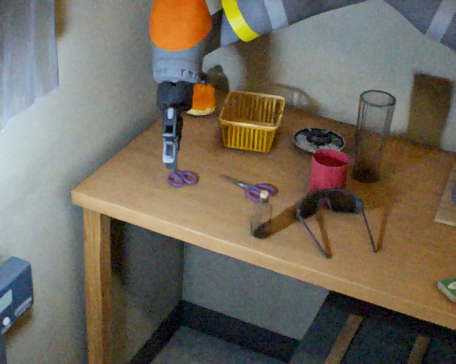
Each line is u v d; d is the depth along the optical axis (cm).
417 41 209.3
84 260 211.7
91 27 184.5
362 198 196.9
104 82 196.5
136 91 212.2
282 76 229.3
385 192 199.8
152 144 210.5
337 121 227.7
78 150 194.3
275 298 264.9
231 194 194.3
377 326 232.0
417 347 225.0
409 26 208.4
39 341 201.6
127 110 210.7
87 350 218.5
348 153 213.8
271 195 194.6
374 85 219.4
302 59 224.5
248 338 276.7
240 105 220.8
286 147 214.1
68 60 179.9
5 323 170.9
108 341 217.9
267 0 177.5
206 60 236.7
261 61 229.8
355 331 228.8
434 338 229.2
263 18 179.2
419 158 214.4
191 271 274.2
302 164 207.7
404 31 209.5
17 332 191.1
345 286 171.6
